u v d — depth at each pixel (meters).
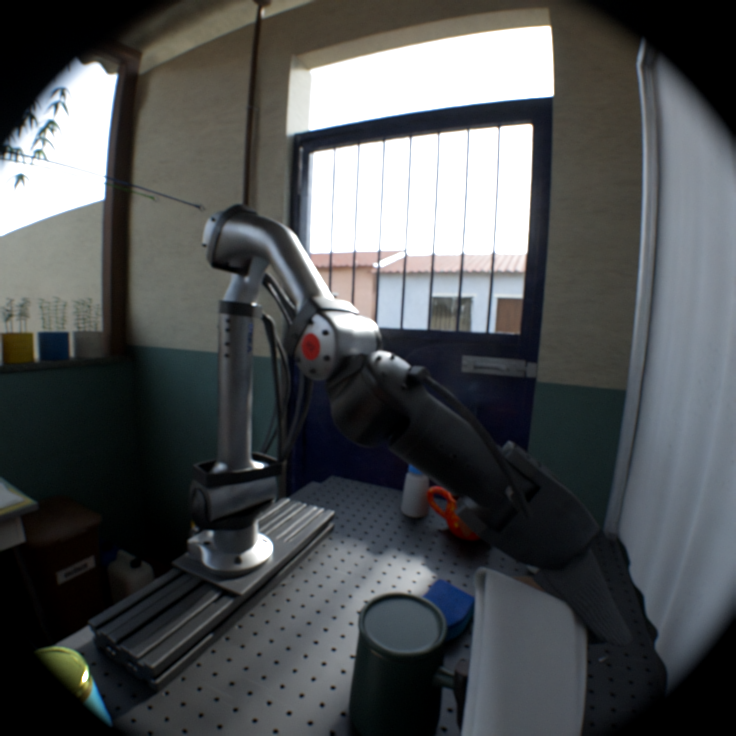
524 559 0.337
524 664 0.272
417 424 0.325
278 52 1.319
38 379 1.387
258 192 1.387
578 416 1.041
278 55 1.320
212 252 0.452
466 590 0.564
